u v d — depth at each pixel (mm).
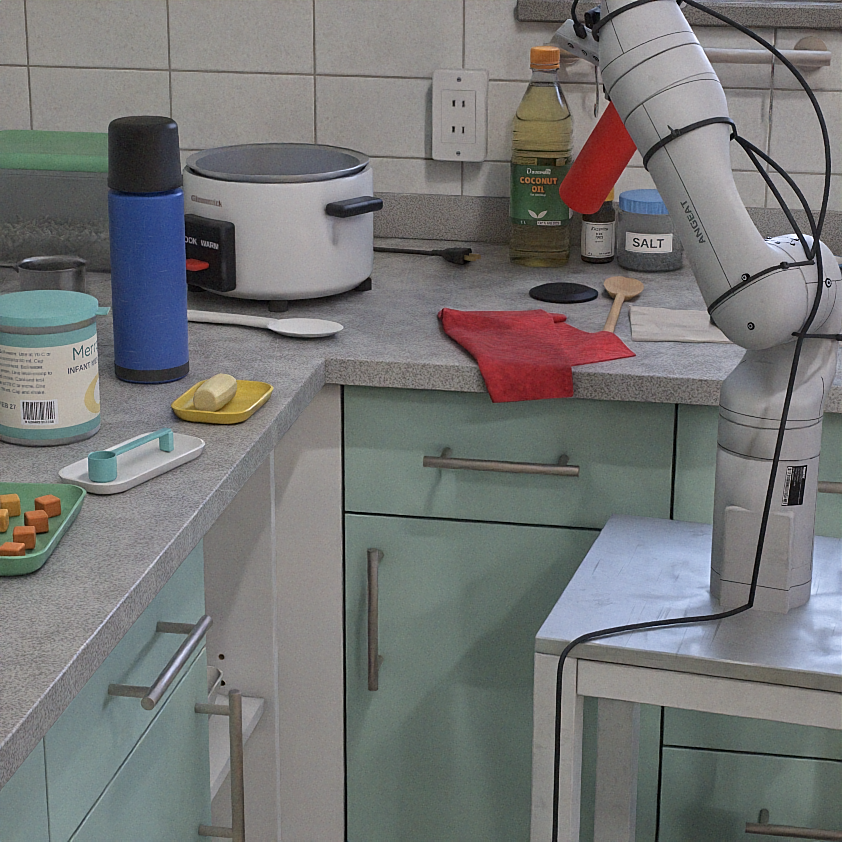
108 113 2741
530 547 2217
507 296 2407
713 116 1747
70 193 2770
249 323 2253
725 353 2173
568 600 1831
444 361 2138
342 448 2231
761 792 2255
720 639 1749
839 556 1938
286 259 2310
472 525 2221
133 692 1616
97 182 2759
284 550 2273
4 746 1292
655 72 1752
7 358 1837
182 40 2692
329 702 2320
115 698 1639
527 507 2203
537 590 2231
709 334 2239
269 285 2318
